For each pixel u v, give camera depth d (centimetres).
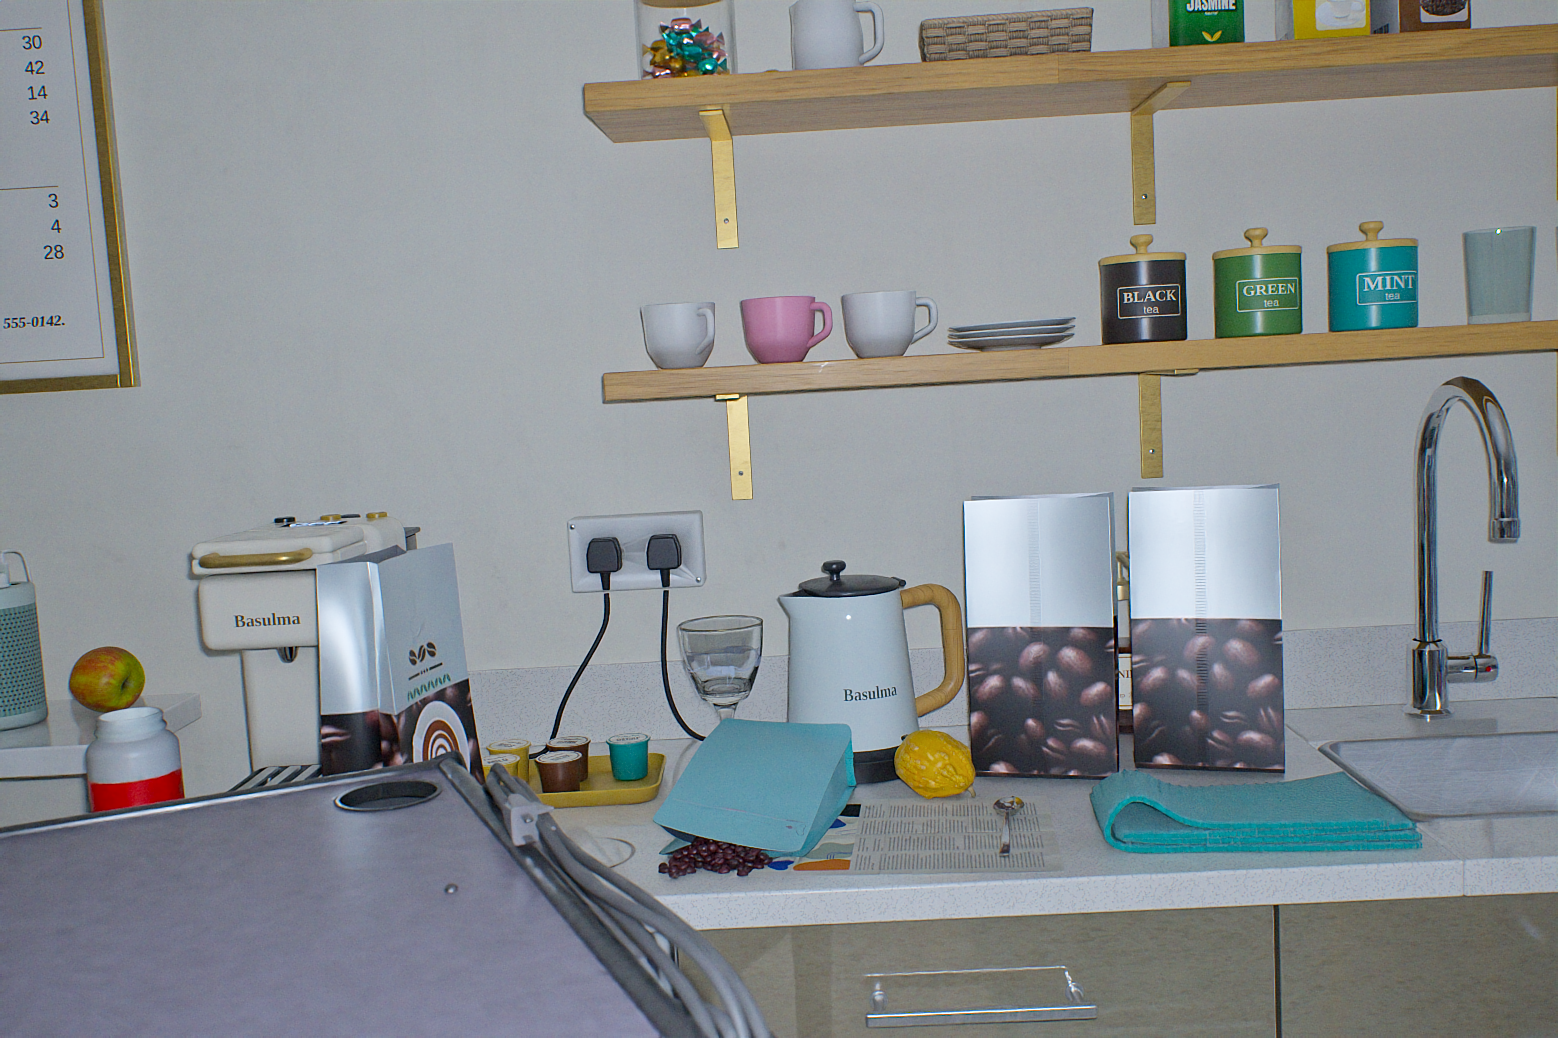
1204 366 143.9
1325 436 164.1
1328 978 119.6
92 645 170.0
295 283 165.2
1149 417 163.8
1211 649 141.7
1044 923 119.9
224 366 166.3
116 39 162.9
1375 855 118.0
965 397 164.7
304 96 163.0
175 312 165.8
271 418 166.8
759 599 167.6
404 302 165.1
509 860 80.8
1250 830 120.6
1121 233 162.4
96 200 163.5
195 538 168.5
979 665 143.8
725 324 164.5
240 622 134.1
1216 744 141.5
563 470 166.6
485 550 167.8
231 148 163.8
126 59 163.1
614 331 164.9
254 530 145.3
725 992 59.5
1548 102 159.8
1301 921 119.1
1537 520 164.5
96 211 163.6
